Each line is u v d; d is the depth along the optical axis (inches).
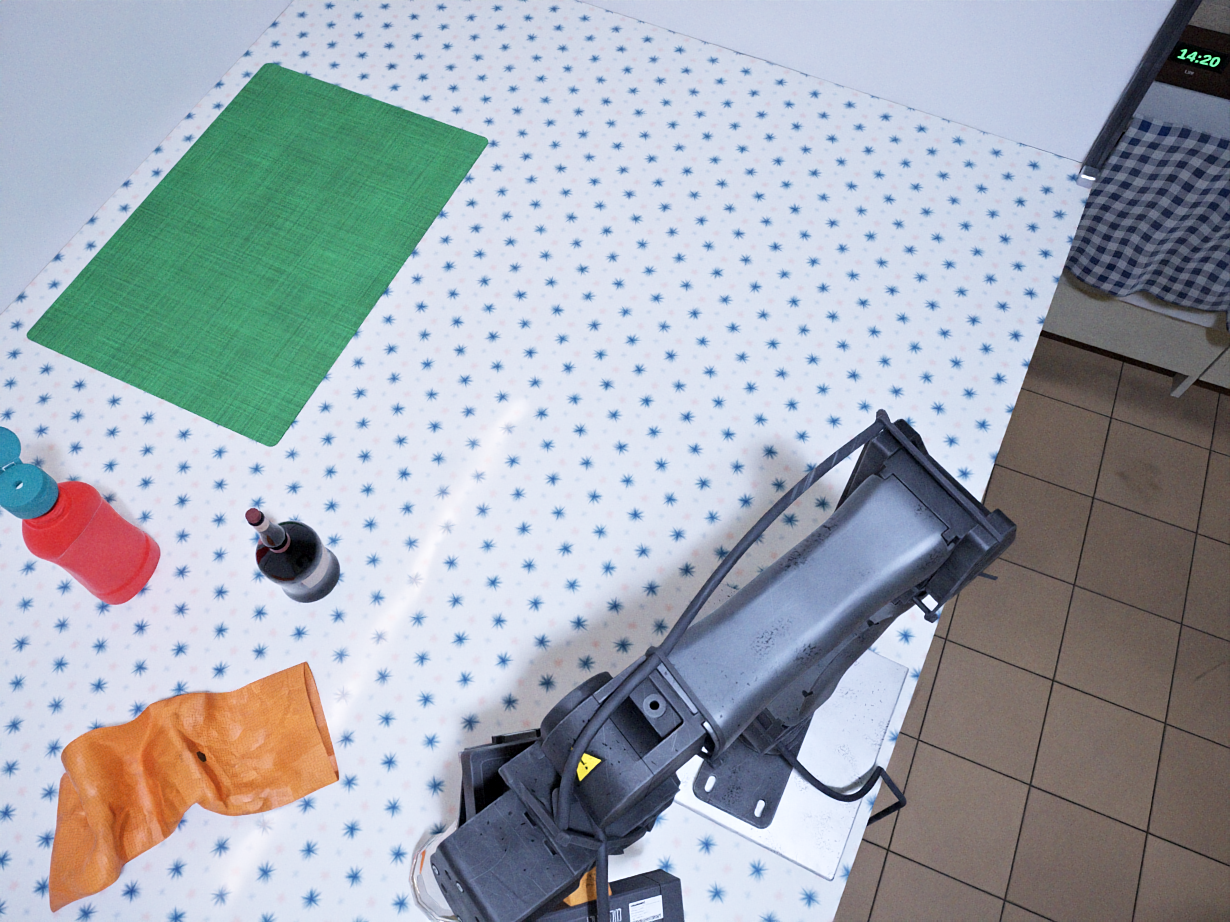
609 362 43.87
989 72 46.94
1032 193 47.89
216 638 38.36
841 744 35.67
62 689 37.55
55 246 47.00
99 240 47.62
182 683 37.57
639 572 39.28
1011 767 69.10
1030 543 76.79
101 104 46.19
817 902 33.67
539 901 19.75
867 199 47.91
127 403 43.36
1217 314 71.27
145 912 33.92
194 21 49.34
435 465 41.66
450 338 44.62
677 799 34.90
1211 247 63.92
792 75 51.88
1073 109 46.53
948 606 74.57
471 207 48.14
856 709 36.23
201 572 39.63
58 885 33.14
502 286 45.91
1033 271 45.73
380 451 42.02
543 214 47.85
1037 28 44.07
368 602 38.92
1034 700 71.22
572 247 46.89
